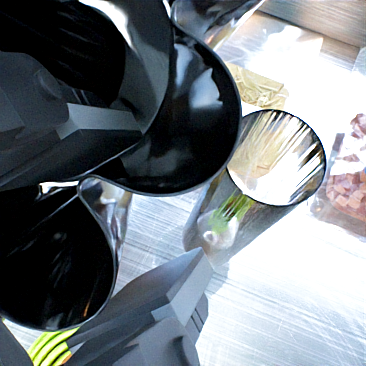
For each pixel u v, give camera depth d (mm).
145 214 412
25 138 62
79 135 77
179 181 93
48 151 79
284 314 396
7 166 78
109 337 75
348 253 419
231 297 396
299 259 413
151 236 406
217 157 91
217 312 391
